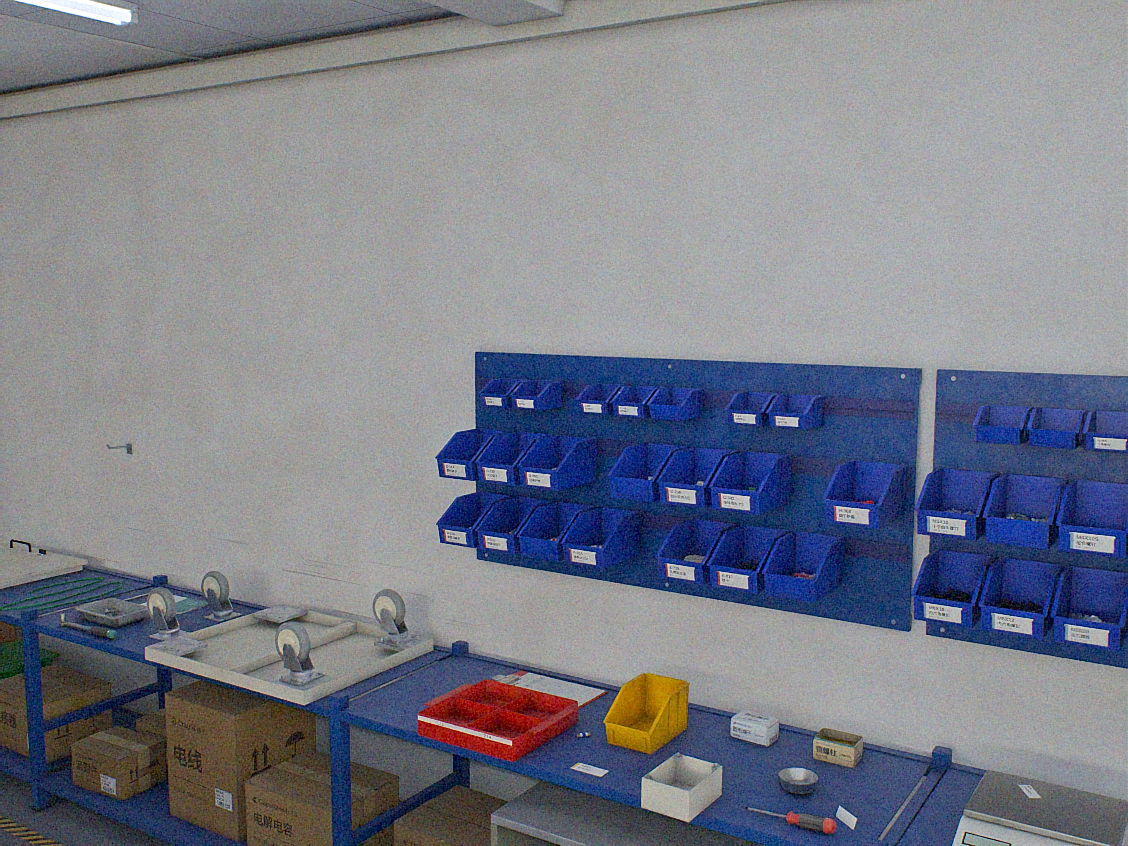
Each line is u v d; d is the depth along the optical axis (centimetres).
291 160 373.9
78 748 377.4
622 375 308.4
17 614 385.8
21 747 404.7
